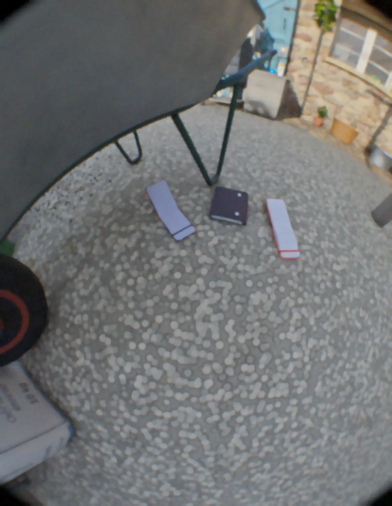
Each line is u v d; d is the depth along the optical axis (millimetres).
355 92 729
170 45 85
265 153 756
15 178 72
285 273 422
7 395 112
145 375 300
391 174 1144
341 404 216
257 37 641
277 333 346
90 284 405
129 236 479
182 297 395
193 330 356
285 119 1323
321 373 280
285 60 867
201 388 288
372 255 450
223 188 555
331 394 242
